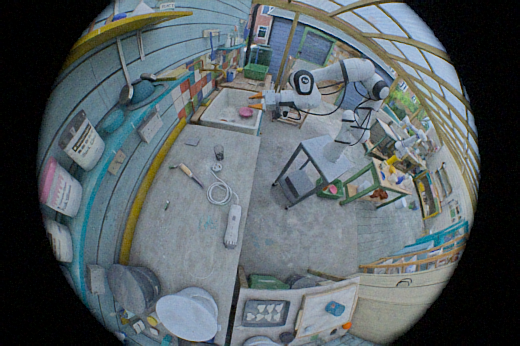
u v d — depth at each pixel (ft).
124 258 0.992
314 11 2.626
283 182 4.811
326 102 11.410
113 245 0.871
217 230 1.777
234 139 2.746
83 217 0.289
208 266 1.459
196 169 2.233
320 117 9.272
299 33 6.341
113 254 0.811
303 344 0.786
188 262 1.420
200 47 2.019
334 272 3.740
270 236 4.364
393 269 2.157
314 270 3.489
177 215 1.754
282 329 1.112
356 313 1.127
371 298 1.124
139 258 1.184
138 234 1.391
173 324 0.471
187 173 2.098
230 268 1.507
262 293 1.581
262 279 3.015
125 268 0.670
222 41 2.805
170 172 2.097
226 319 0.999
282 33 6.632
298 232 4.578
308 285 2.849
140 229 1.447
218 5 1.413
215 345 0.560
